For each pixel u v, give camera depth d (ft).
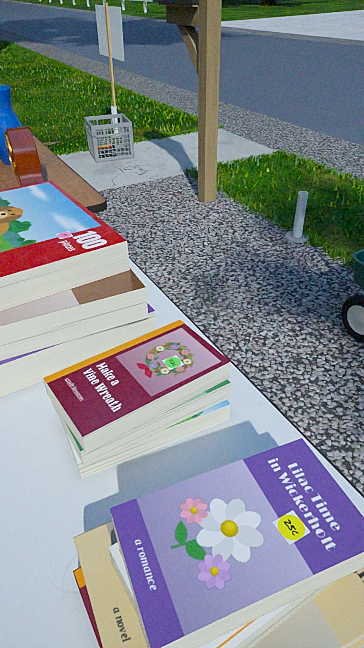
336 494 1.151
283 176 11.218
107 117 12.806
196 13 8.212
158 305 2.538
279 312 6.642
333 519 1.099
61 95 19.743
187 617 0.938
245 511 1.118
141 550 1.048
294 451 1.257
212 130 9.153
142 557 1.035
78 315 1.974
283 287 7.175
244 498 1.146
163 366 1.736
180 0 8.306
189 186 10.820
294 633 1.073
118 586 1.160
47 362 2.027
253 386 2.015
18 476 1.672
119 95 19.565
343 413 5.077
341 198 10.014
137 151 13.132
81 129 15.030
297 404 5.195
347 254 7.991
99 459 1.610
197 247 8.329
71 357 2.083
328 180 10.583
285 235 8.581
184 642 0.931
